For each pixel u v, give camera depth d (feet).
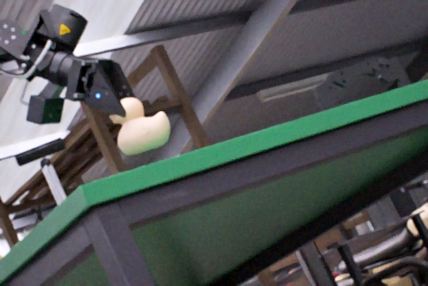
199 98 29.969
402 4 33.592
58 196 9.492
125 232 4.511
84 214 4.549
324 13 31.080
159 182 4.648
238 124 34.494
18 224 31.026
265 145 5.000
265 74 32.438
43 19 6.667
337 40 33.258
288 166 5.061
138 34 26.020
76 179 16.329
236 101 32.868
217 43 29.010
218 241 7.184
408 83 7.001
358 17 32.589
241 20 27.923
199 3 26.676
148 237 5.805
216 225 6.488
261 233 7.808
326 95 6.815
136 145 6.405
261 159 5.001
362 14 32.528
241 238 7.569
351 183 7.459
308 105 36.450
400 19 34.474
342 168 6.619
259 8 27.676
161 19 26.268
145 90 28.918
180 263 7.359
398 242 24.130
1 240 30.923
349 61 34.664
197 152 4.802
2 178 28.759
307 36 31.735
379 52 35.553
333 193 7.526
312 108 36.786
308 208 7.679
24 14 22.971
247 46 28.254
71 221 4.571
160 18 26.239
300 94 35.212
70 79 6.490
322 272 17.097
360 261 25.041
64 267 4.773
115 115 6.518
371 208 38.549
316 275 17.067
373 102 5.436
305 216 8.035
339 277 25.898
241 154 4.914
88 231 4.548
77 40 6.743
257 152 4.974
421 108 5.631
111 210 4.520
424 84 5.662
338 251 17.415
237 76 28.844
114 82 6.652
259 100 33.707
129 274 4.444
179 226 5.922
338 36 32.952
